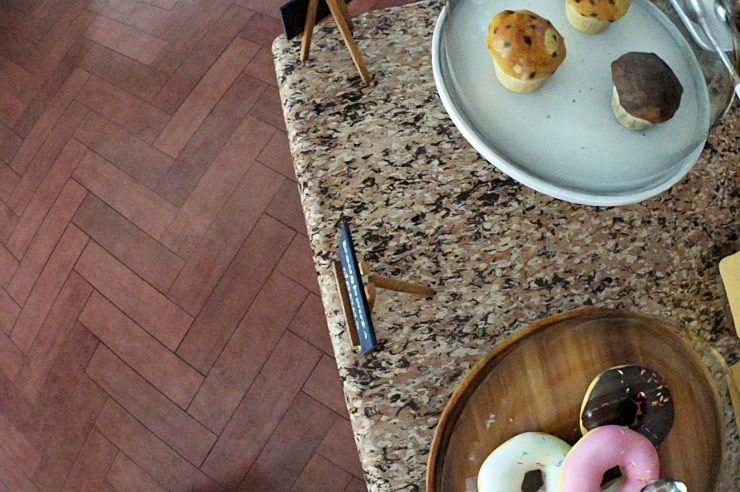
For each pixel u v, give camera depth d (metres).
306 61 0.572
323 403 1.371
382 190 0.523
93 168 1.633
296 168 0.548
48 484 1.369
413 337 0.485
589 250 0.488
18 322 1.522
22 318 1.524
